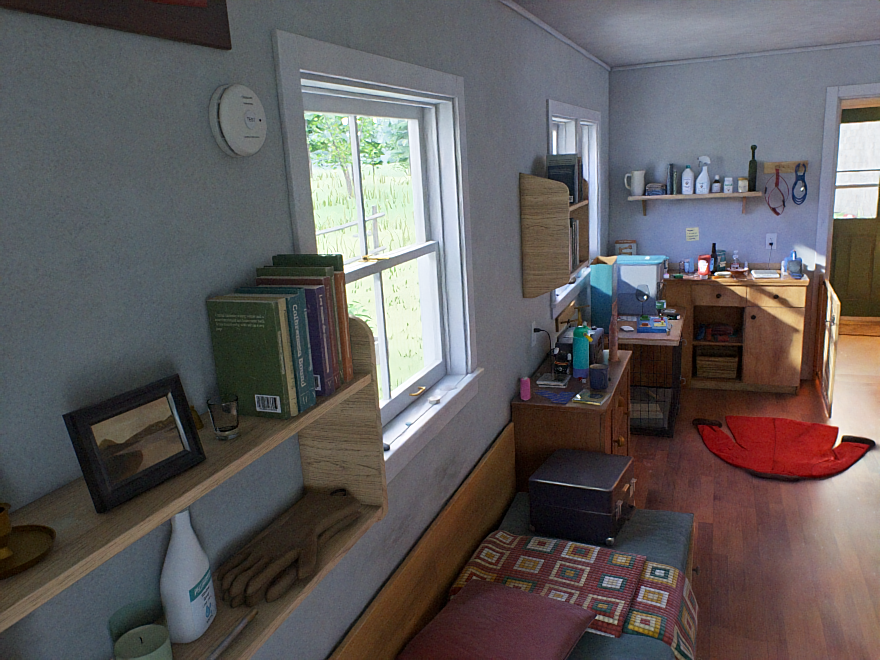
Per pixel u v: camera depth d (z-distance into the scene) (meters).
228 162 1.254
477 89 2.504
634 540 2.513
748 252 5.248
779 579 2.906
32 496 0.914
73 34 0.948
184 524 1.067
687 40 4.179
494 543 2.473
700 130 5.166
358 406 1.416
